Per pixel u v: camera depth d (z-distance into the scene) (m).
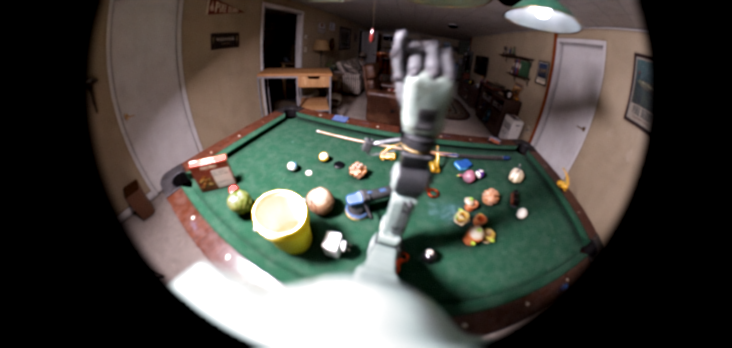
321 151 0.965
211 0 1.177
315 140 1.072
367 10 3.613
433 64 0.234
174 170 0.394
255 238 0.348
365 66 3.003
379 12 3.746
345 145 1.058
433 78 0.228
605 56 0.489
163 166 0.686
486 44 4.254
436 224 0.507
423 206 0.609
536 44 1.972
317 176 0.756
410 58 0.250
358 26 6.557
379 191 0.583
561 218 0.268
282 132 1.102
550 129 1.526
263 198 0.387
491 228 0.422
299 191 0.639
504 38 3.177
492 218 0.472
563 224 0.228
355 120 1.336
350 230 0.485
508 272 0.188
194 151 1.161
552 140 1.426
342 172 0.811
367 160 0.929
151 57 0.611
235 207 0.383
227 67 1.647
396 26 6.319
